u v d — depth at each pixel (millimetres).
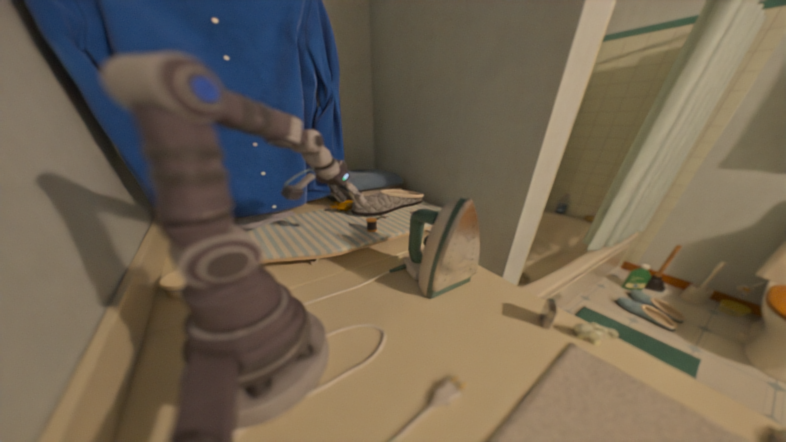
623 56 1569
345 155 1128
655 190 1392
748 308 1424
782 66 1164
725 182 1394
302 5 556
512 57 575
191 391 224
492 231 764
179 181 199
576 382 333
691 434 278
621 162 1723
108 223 463
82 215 394
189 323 272
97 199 455
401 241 735
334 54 623
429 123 848
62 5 408
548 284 1188
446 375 347
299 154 684
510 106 610
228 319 252
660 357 1167
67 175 392
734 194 1381
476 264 507
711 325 1363
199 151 205
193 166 204
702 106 1174
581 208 2004
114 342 331
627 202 1257
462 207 410
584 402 310
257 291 261
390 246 705
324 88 662
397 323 436
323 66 625
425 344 395
